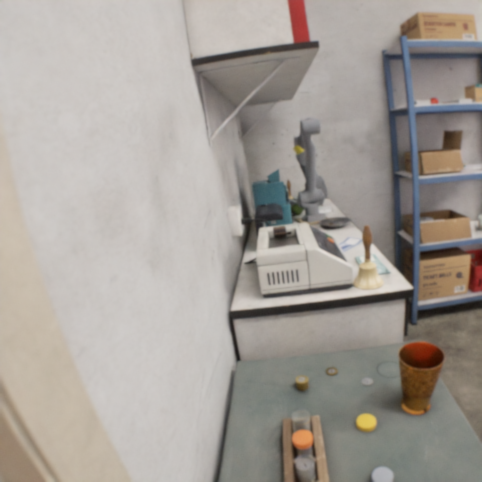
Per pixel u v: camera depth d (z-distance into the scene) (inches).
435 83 71.42
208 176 32.66
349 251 43.86
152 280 15.96
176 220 20.93
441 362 21.40
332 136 77.08
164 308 17.03
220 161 41.16
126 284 13.19
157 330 15.70
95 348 10.26
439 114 73.64
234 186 52.15
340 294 32.73
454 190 79.06
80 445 7.77
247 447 22.10
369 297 31.71
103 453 8.70
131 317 13.21
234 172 54.29
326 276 32.98
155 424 13.63
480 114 72.69
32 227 8.01
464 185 78.48
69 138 10.02
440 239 69.83
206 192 30.90
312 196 59.17
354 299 31.84
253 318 33.25
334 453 20.45
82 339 9.63
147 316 14.79
